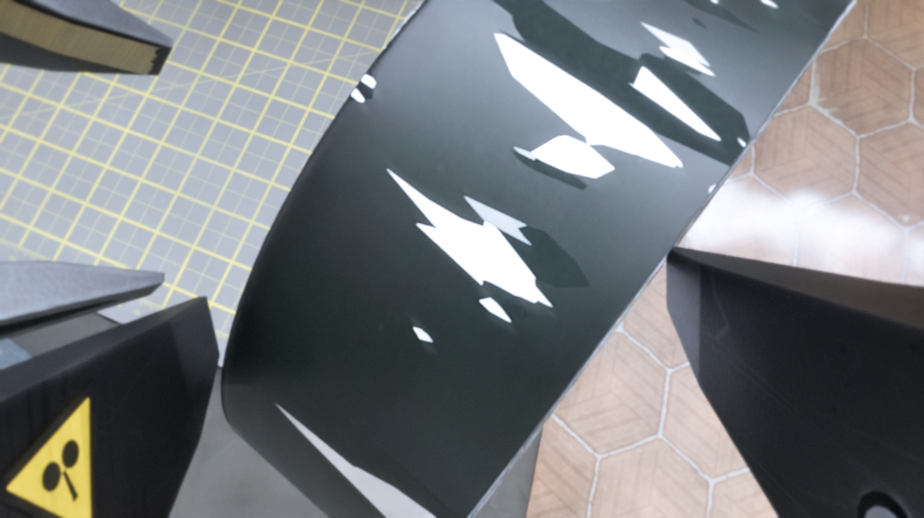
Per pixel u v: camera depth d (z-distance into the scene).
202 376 0.105
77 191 0.436
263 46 0.455
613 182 0.082
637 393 0.377
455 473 0.089
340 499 0.106
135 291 0.102
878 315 0.064
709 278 0.094
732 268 0.090
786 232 0.396
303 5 0.462
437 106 0.086
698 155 0.082
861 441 0.069
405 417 0.090
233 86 0.448
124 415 0.084
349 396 0.094
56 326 0.415
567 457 0.370
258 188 0.427
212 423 0.391
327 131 0.089
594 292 0.081
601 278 0.080
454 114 0.086
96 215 0.430
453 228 0.085
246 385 0.105
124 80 0.456
